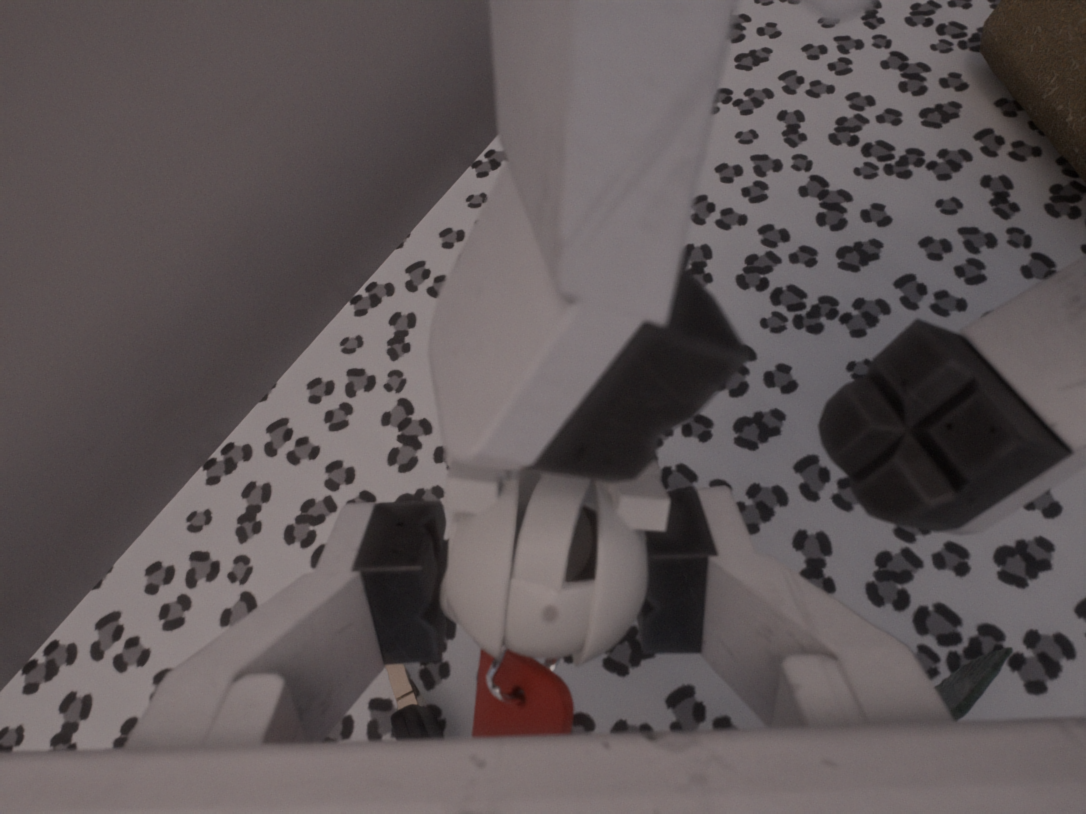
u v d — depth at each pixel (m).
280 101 0.351
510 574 0.072
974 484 0.069
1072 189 0.345
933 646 0.258
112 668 0.294
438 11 0.412
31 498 0.341
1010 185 0.351
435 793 0.052
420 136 0.452
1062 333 0.073
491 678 0.094
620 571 0.073
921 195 0.355
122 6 0.271
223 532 0.316
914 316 0.323
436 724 0.262
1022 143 0.362
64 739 0.282
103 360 0.338
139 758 0.057
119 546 0.403
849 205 0.357
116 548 0.402
